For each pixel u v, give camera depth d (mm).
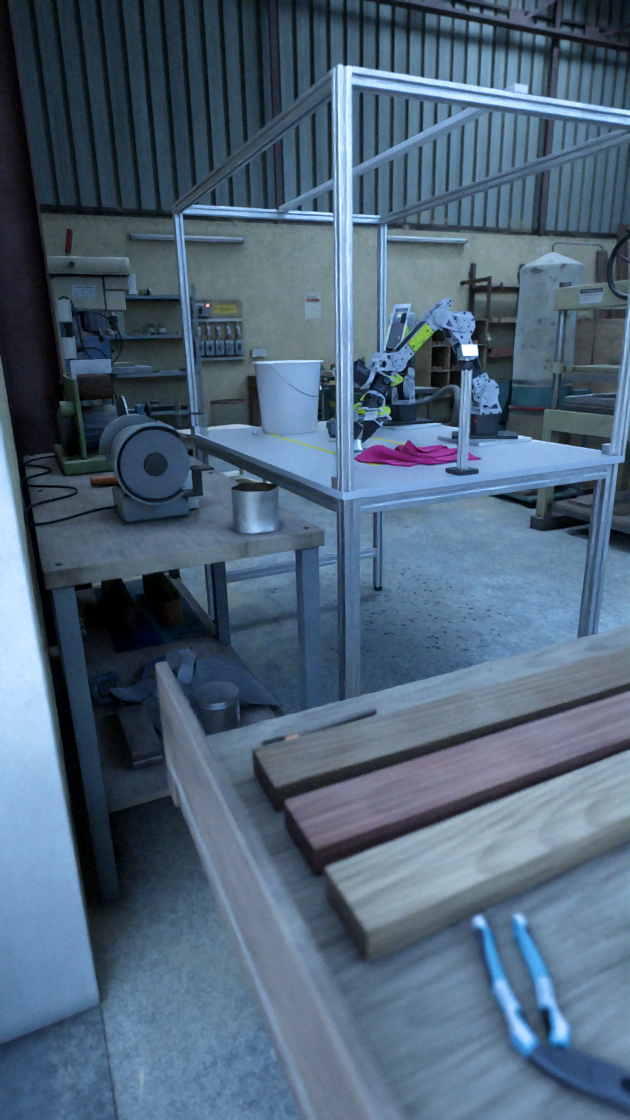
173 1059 1098
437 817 781
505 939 644
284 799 828
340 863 693
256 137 1587
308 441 2251
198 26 6507
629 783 803
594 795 784
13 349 2465
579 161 8729
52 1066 1088
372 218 2650
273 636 2687
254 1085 1055
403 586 3193
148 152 6632
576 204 8896
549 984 582
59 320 2461
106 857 1375
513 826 738
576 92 8427
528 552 3644
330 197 7534
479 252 8379
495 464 1733
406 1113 501
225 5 6552
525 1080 521
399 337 2356
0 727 974
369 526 4259
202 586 3276
